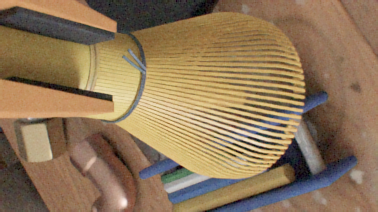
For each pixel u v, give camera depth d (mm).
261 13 294
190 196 318
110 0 316
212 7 298
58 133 417
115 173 382
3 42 164
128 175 386
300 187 272
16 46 166
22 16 155
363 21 261
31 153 410
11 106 145
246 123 307
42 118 407
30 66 169
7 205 489
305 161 279
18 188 502
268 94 307
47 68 173
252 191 292
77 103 162
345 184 294
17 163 534
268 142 304
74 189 449
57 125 415
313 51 282
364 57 266
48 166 462
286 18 286
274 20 291
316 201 308
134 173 397
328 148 294
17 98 147
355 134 281
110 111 172
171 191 325
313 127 295
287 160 300
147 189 393
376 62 263
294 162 298
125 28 318
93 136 392
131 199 386
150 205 396
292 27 286
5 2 150
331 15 270
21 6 154
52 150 412
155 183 386
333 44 274
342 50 272
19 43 167
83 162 386
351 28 266
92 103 167
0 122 489
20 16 155
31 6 154
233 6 304
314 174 277
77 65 179
